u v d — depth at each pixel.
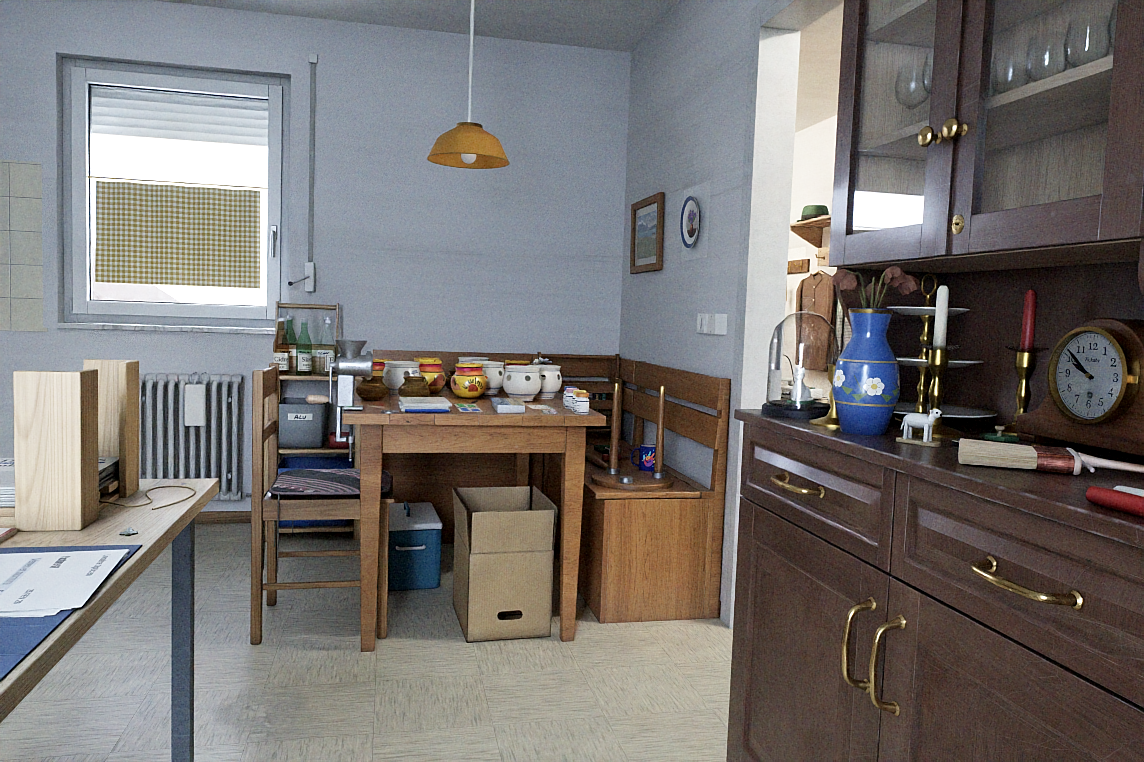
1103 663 0.848
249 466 4.011
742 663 1.700
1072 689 0.886
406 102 4.036
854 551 1.303
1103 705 0.847
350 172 4.005
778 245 2.797
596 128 4.247
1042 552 0.940
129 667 2.398
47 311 3.770
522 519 2.666
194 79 3.872
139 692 2.247
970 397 1.689
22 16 3.658
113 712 2.133
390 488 2.789
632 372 3.919
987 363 1.643
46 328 3.773
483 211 4.157
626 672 2.485
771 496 1.588
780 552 1.547
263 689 2.291
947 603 1.086
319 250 4.003
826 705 1.378
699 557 2.931
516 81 4.142
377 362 3.070
